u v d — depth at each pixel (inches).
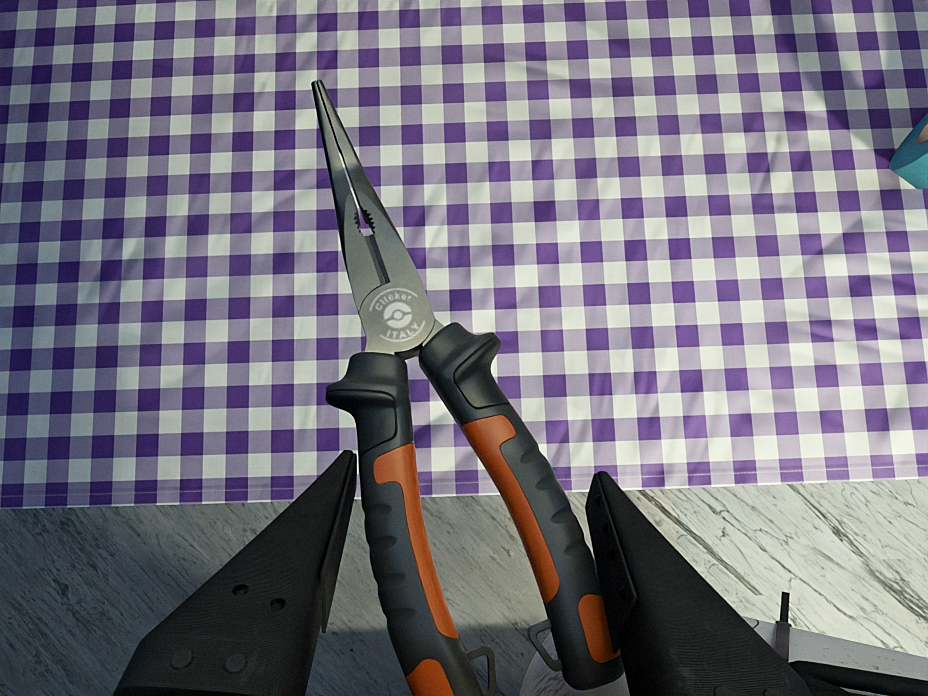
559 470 18.35
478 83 20.13
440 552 18.10
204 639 5.12
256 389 18.83
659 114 19.89
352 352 18.94
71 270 19.45
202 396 18.82
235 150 19.93
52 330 19.18
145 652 5.00
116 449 18.63
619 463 18.35
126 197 19.76
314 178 19.75
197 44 20.49
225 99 20.19
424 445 18.51
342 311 19.13
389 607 7.17
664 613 5.89
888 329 18.79
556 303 19.06
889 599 17.72
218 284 19.31
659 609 5.93
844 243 19.19
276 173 19.80
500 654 17.68
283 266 19.36
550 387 18.70
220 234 19.54
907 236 19.20
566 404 18.62
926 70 19.98
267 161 19.86
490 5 20.52
